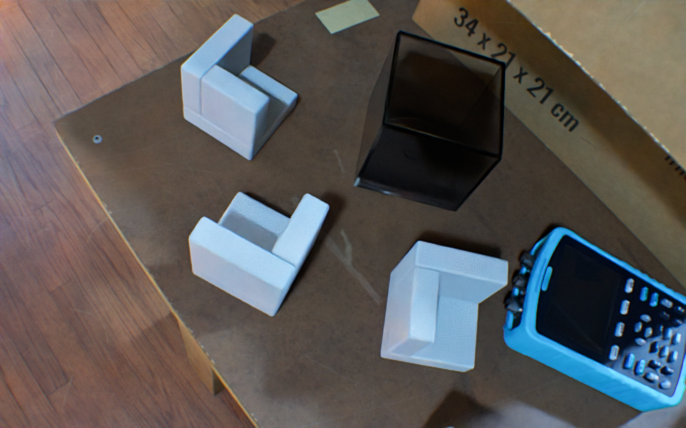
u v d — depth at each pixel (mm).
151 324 1154
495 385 365
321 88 429
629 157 400
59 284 1140
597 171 431
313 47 444
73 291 1142
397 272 360
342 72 440
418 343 312
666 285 429
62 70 1344
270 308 337
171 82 402
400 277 349
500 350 375
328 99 426
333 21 459
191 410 1103
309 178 396
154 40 1439
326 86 431
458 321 360
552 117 432
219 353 335
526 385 369
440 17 454
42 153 1246
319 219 321
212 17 1510
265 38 437
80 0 1441
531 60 414
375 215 396
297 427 327
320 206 324
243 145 378
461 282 337
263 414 326
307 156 402
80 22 1412
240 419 1118
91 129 374
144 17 1462
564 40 287
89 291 1150
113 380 1091
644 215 420
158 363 1126
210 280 344
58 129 368
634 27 278
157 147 379
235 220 354
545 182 441
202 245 300
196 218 366
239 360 336
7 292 1107
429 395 352
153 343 1140
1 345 1062
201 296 346
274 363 340
